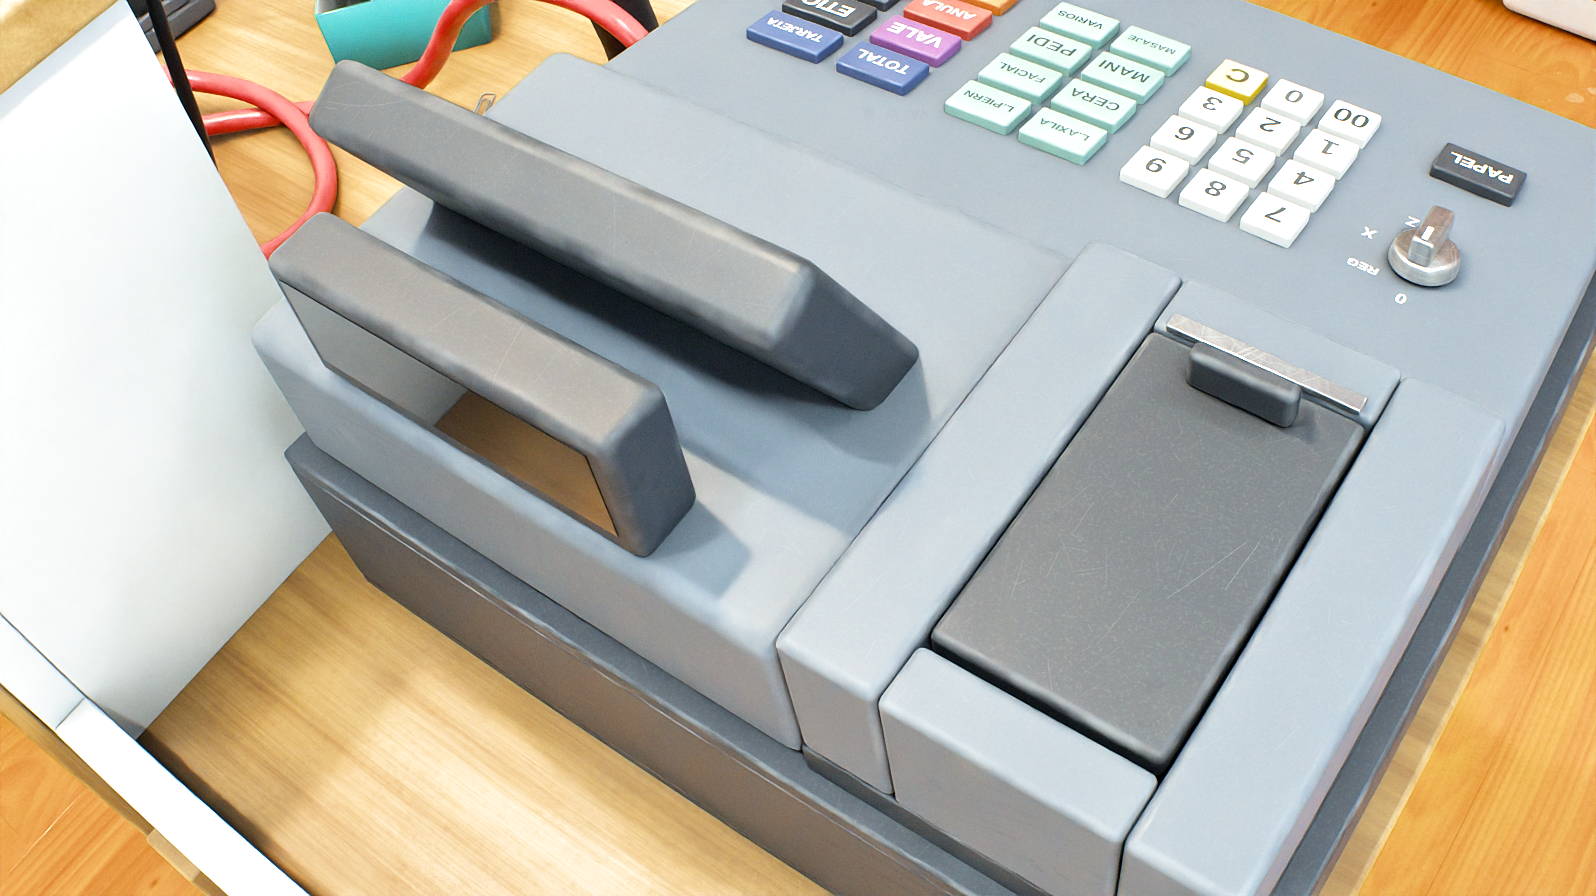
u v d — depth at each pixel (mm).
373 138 472
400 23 868
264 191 841
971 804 414
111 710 616
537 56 880
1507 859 1254
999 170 571
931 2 645
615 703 542
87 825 1442
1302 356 451
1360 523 414
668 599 447
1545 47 1851
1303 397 445
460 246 539
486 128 455
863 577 424
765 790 503
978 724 394
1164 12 646
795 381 483
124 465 570
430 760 615
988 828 420
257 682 647
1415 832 1281
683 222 420
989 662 403
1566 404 602
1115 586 411
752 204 533
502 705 626
